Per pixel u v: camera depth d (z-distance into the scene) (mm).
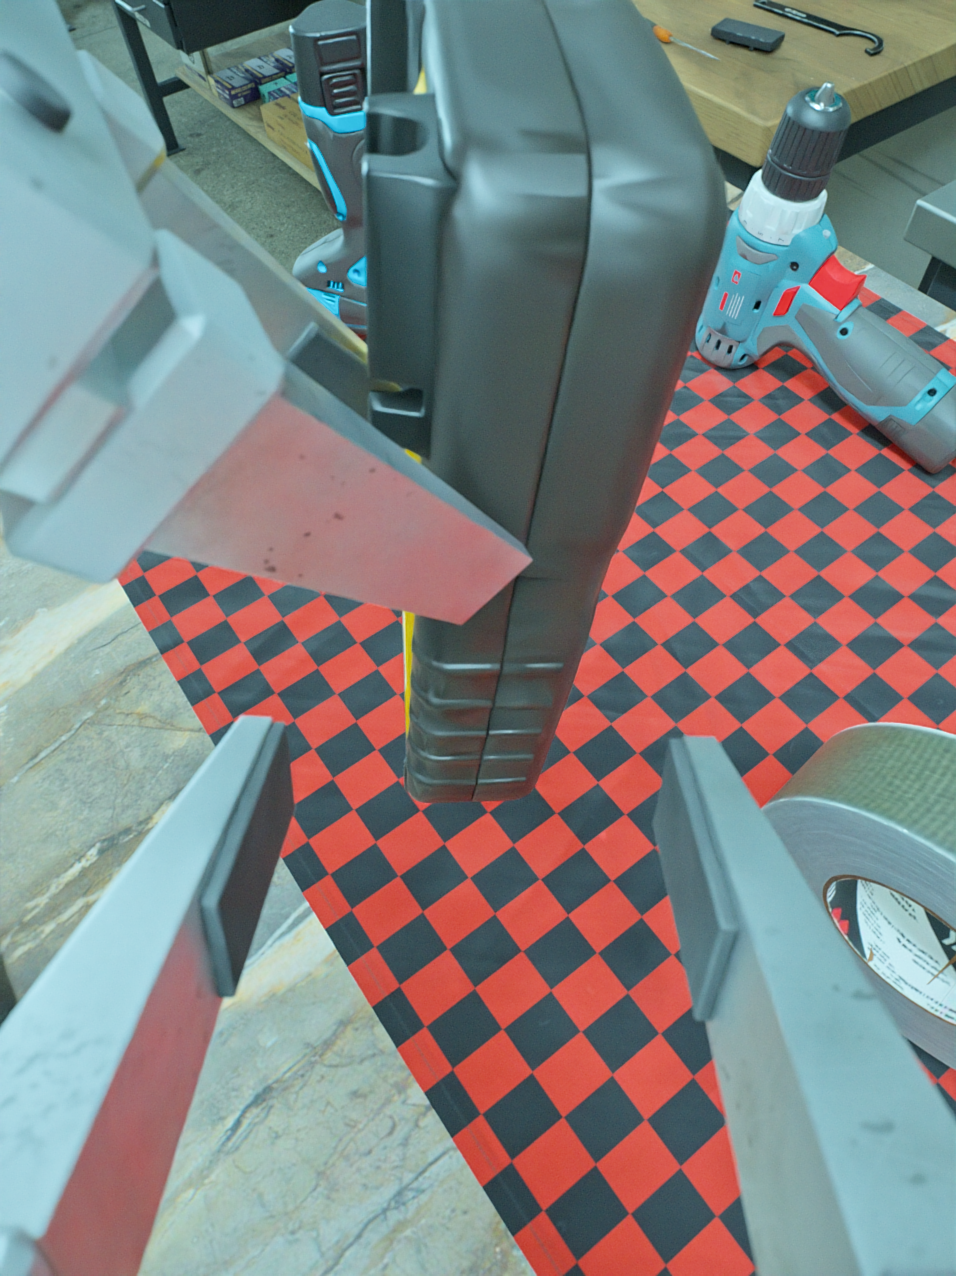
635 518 484
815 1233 61
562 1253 295
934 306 580
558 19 114
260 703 428
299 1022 344
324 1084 330
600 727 411
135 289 59
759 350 517
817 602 445
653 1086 323
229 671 440
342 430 92
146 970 74
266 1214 306
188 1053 82
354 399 147
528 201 93
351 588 115
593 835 381
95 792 406
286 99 2140
